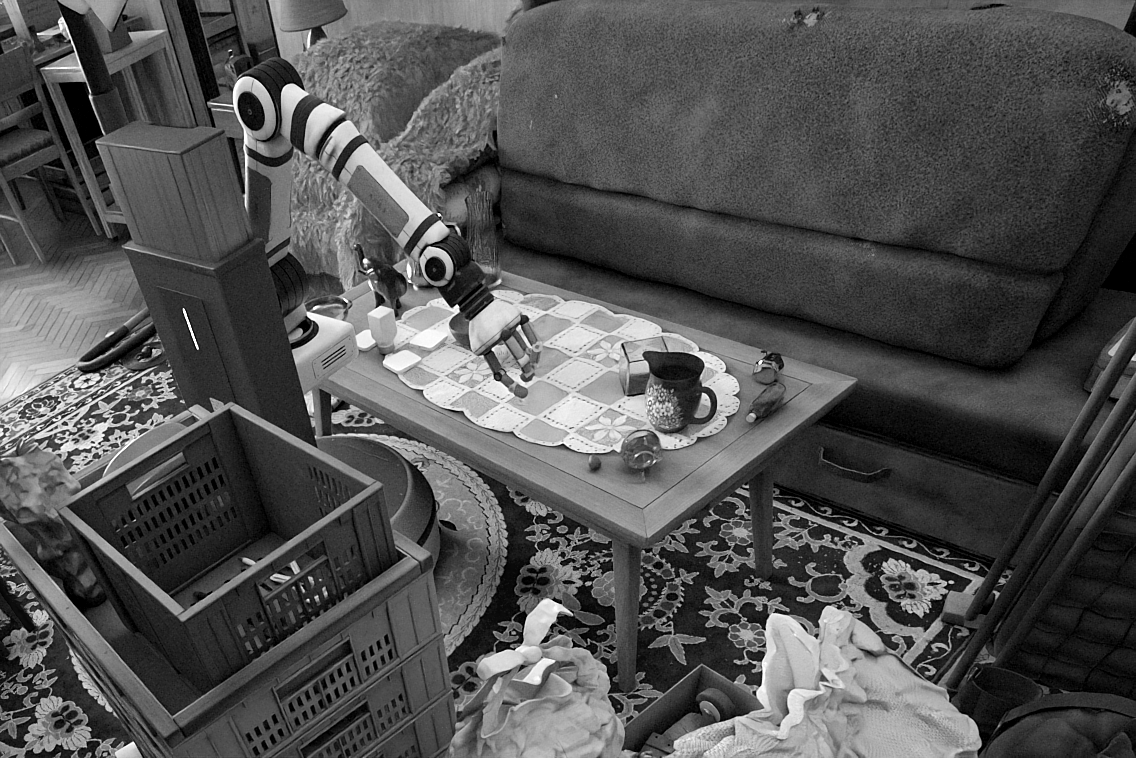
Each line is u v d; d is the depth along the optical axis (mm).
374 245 2539
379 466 2094
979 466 1730
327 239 2758
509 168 2293
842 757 895
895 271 1660
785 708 847
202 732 967
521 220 2360
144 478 1184
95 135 5008
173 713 1125
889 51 1504
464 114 2346
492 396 1753
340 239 2613
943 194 1540
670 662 1845
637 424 1600
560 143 2105
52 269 4198
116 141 1436
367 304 2148
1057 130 1384
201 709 948
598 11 1896
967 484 1744
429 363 1891
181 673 1146
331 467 1023
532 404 1709
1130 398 1067
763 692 848
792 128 1674
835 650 887
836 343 1854
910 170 1558
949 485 1773
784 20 1620
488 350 1453
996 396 1639
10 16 4322
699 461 1495
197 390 1774
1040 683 1547
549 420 1658
